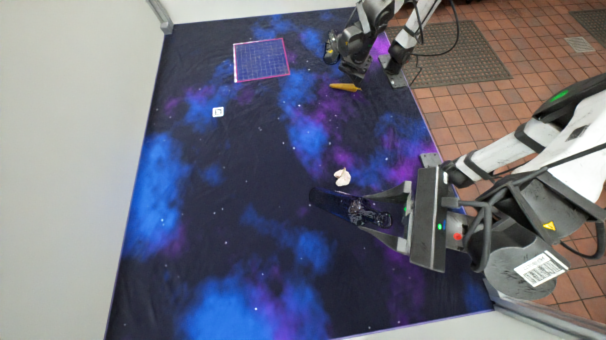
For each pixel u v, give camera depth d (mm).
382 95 802
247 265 566
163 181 665
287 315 520
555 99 338
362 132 735
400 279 551
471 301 530
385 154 700
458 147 1486
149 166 687
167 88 822
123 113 657
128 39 722
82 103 530
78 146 506
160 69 864
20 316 365
